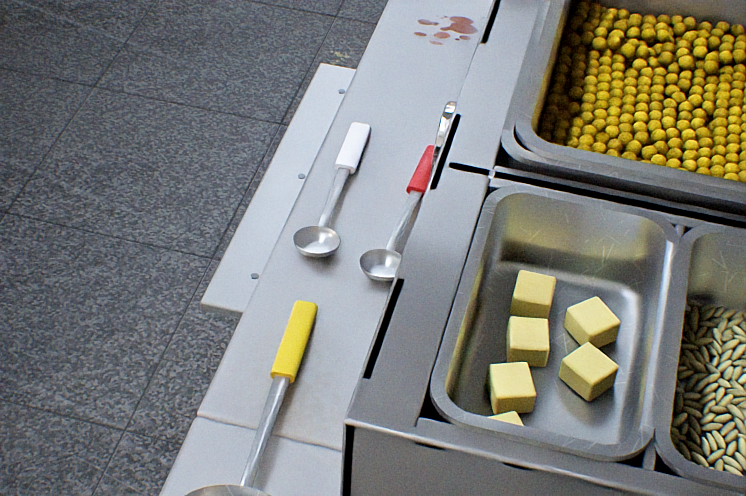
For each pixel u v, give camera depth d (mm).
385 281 1000
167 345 2150
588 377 689
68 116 2576
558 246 752
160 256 2300
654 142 860
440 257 697
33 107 2593
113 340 2151
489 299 750
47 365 2106
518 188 734
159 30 2804
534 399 683
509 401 680
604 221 730
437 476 623
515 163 763
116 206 2389
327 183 1093
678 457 600
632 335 734
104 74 2681
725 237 715
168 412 2046
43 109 2589
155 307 2210
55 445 1991
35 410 2039
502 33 853
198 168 2476
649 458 604
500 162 1076
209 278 2264
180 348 2144
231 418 908
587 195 738
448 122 843
